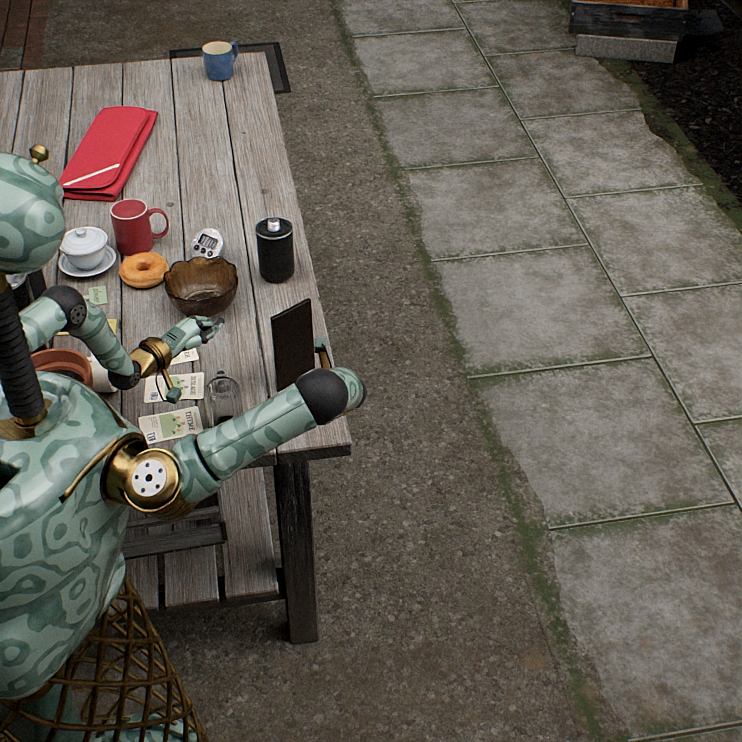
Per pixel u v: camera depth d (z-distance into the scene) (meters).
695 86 4.556
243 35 4.928
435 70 4.666
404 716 2.323
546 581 2.595
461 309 3.397
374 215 3.803
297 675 2.399
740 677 2.398
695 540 2.694
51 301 1.574
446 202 3.867
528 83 4.574
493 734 2.292
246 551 2.350
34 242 1.134
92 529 1.331
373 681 2.388
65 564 1.277
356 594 2.566
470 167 4.051
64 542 1.262
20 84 2.887
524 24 5.028
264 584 2.283
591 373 3.171
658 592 2.573
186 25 5.010
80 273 2.226
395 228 3.741
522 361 3.208
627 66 4.692
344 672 2.405
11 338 1.237
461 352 3.238
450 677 2.396
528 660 2.430
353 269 3.558
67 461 1.266
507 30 4.977
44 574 1.255
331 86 4.548
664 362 3.205
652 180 3.985
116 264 2.266
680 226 3.753
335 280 3.512
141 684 1.599
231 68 2.901
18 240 1.126
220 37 4.912
